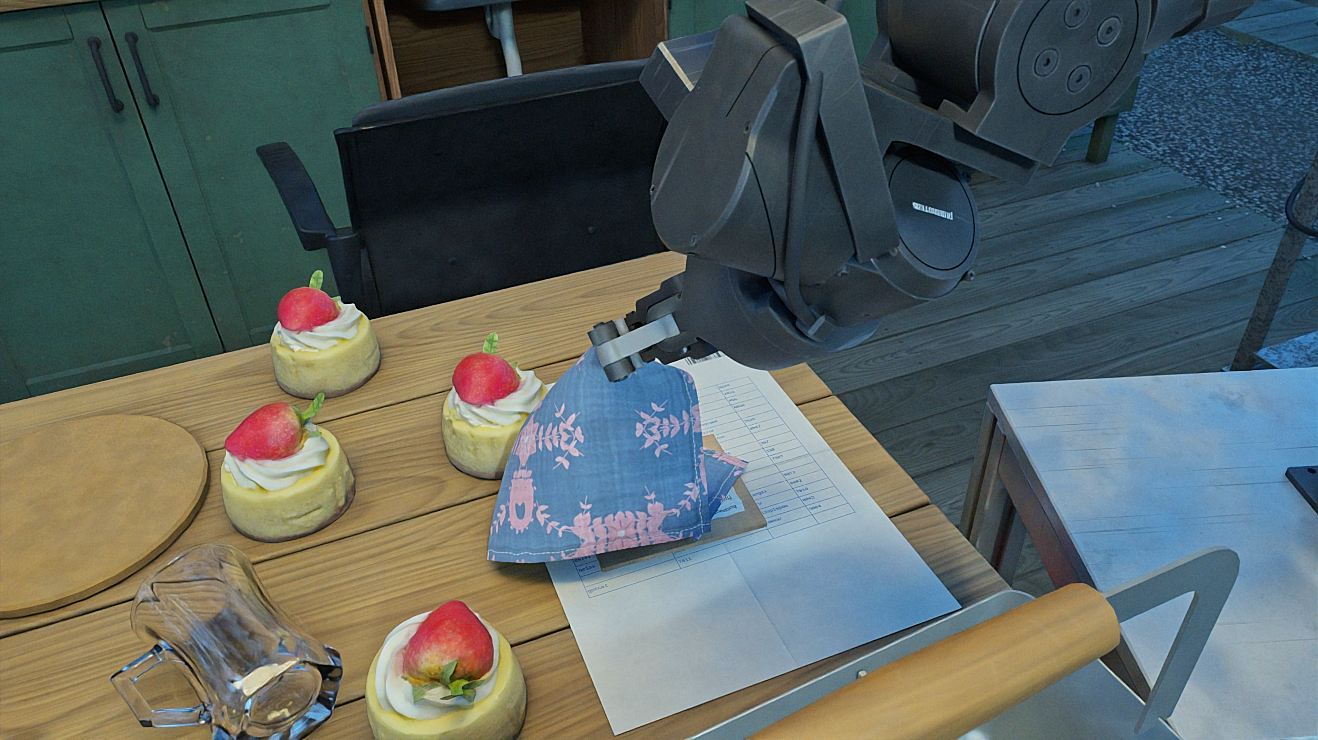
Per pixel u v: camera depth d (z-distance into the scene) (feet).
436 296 4.605
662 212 1.068
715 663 1.739
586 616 1.830
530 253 4.708
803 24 0.910
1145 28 0.986
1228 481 2.150
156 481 2.116
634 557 1.929
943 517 2.017
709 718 1.653
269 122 6.038
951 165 1.156
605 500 1.821
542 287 2.781
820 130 0.966
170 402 2.393
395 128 3.890
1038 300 7.803
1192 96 11.138
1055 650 0.912
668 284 1.445
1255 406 2.354
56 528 2.008
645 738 1.626
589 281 2.801
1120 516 2.073
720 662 1.740
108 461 2.172
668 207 1.059
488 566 1.940
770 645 1.767
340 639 1.805
